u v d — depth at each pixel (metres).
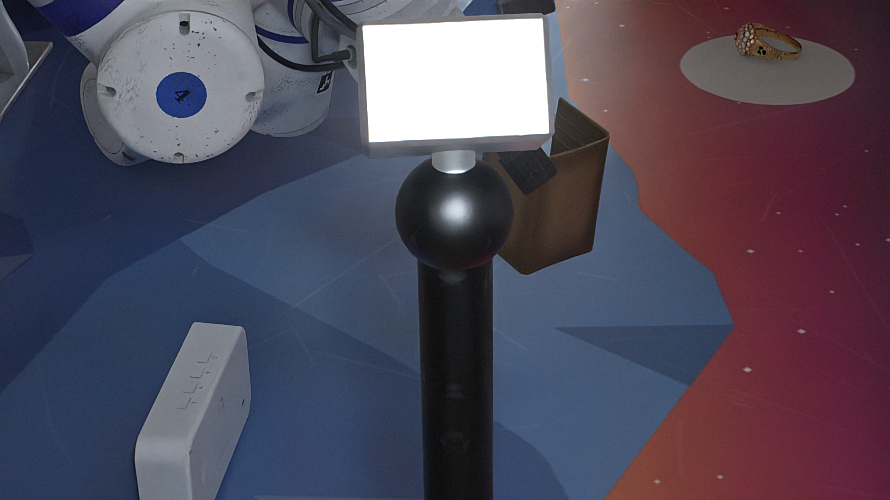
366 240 1.567
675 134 1.748
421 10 1.189
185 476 1.166
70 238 1.578
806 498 1.233
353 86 1.860
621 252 1.542
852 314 1.447
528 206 1.333
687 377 1.369
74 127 1.782
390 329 1.436
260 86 1.022
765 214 1.600
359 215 1.609
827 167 1.681
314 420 1.325
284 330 1.437
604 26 1.997
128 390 1.363
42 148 1.740
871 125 1.761
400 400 1.347
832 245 1.548
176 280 1.510
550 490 1.246
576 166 1.326
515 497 1.239
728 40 1.957
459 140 0.372
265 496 1.244
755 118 1.779
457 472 0.428
